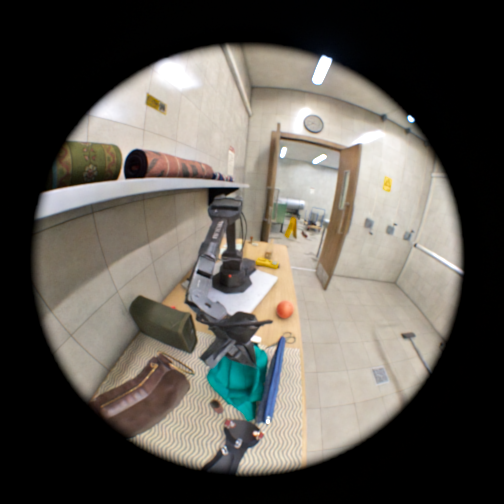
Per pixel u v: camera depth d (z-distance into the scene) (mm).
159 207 510
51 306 137
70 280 191
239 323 191
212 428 212
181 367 360
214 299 642
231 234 597
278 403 285
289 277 880
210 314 270
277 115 1480
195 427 207
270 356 430
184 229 744
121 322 360
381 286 2179
